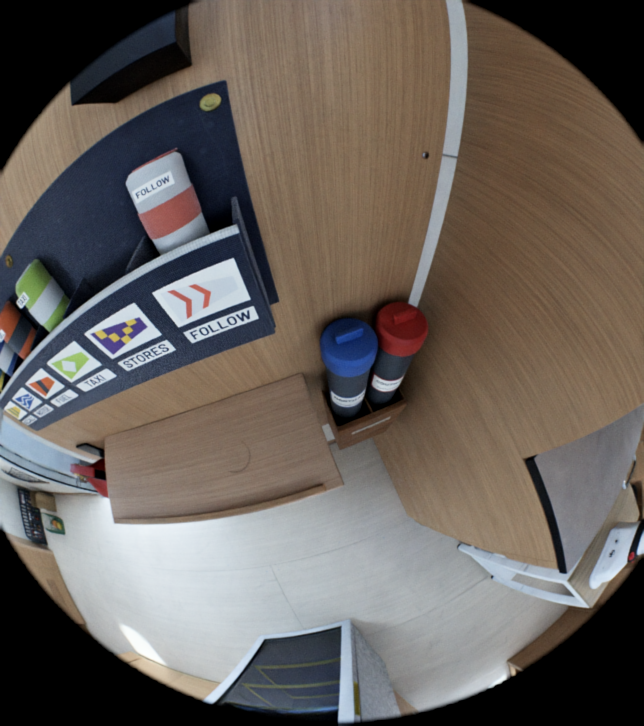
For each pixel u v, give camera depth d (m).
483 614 0.416
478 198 0.168
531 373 0.179
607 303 0.079
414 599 0.586
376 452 1.025
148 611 0.379
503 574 0.478
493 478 0.264
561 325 0.131
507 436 0.229
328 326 0.279
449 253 0.247
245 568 0.713
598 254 0.075
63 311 0.097
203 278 0.125
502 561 0.399
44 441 0.222
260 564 0.731
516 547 0.195
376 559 0.740
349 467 0.994
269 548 0.782
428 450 0.484
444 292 0.286
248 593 0.629
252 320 0.171
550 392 0.156
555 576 0.154
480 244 0.195
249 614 0.548
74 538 0.499
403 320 0.273
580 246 0.089
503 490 0.241
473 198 0.173
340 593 0.646
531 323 0.166
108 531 0.667
